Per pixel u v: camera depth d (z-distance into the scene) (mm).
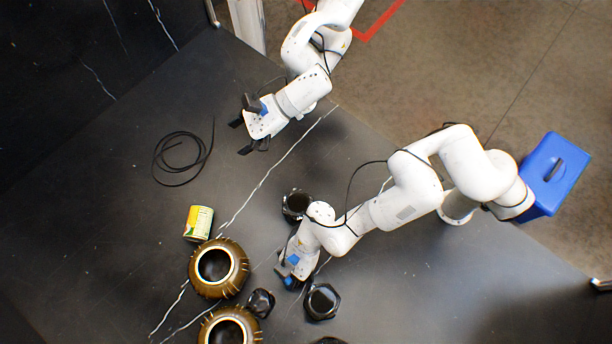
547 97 2333
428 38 2504
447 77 2379
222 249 1089
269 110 953
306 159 1352
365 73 2379
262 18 2320
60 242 1216
